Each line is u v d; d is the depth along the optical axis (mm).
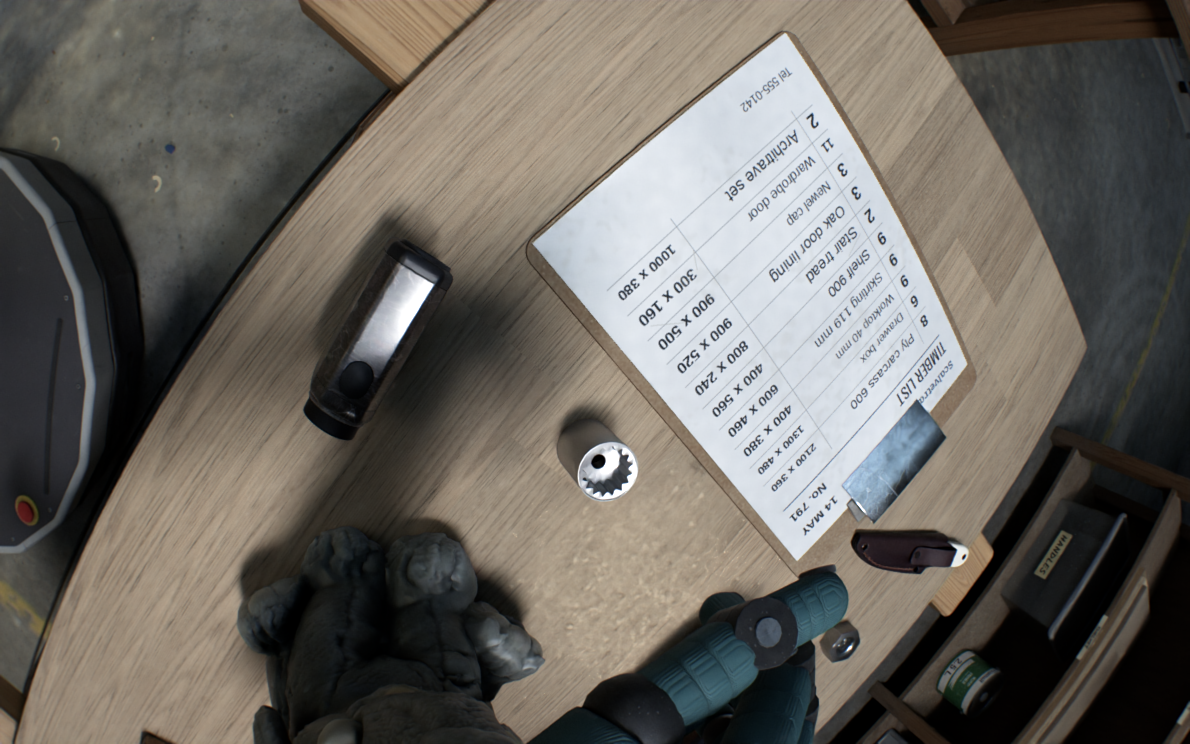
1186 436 2258
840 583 150
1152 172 1717
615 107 362
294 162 929
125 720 327
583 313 377
